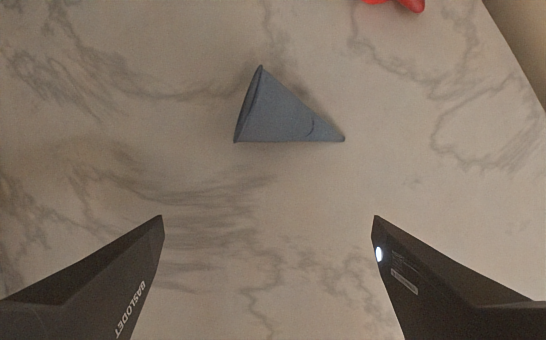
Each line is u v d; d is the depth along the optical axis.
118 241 0.100
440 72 0.304
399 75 0.306
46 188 0.310
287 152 0.300
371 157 0.295
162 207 0.299
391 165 0.292
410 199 0.286
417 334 0.092
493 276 0.270
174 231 0.295
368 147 0.296
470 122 0.294
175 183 0.302
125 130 0.315
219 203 0.297
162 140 0.310
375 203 0.287
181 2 0.335
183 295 0.285
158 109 0.316
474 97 0.298
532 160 0.284
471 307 0.069
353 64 0.311
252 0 0.330
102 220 0.301
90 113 0.321
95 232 0.300
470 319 0.070
